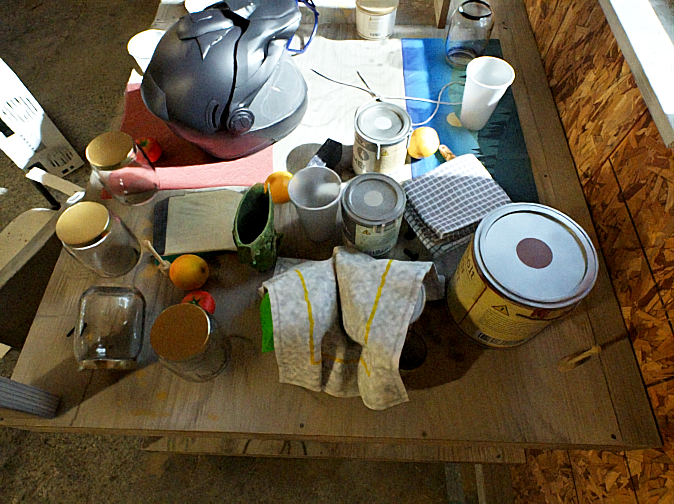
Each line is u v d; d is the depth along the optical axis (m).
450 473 1.444
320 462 1.535
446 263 0.800
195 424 0.666
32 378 0.704
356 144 0.832
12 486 1.509
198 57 0.741
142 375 0.704
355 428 0.660
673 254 0.639
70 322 0.751
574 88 0.929
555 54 1.019
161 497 1.487
